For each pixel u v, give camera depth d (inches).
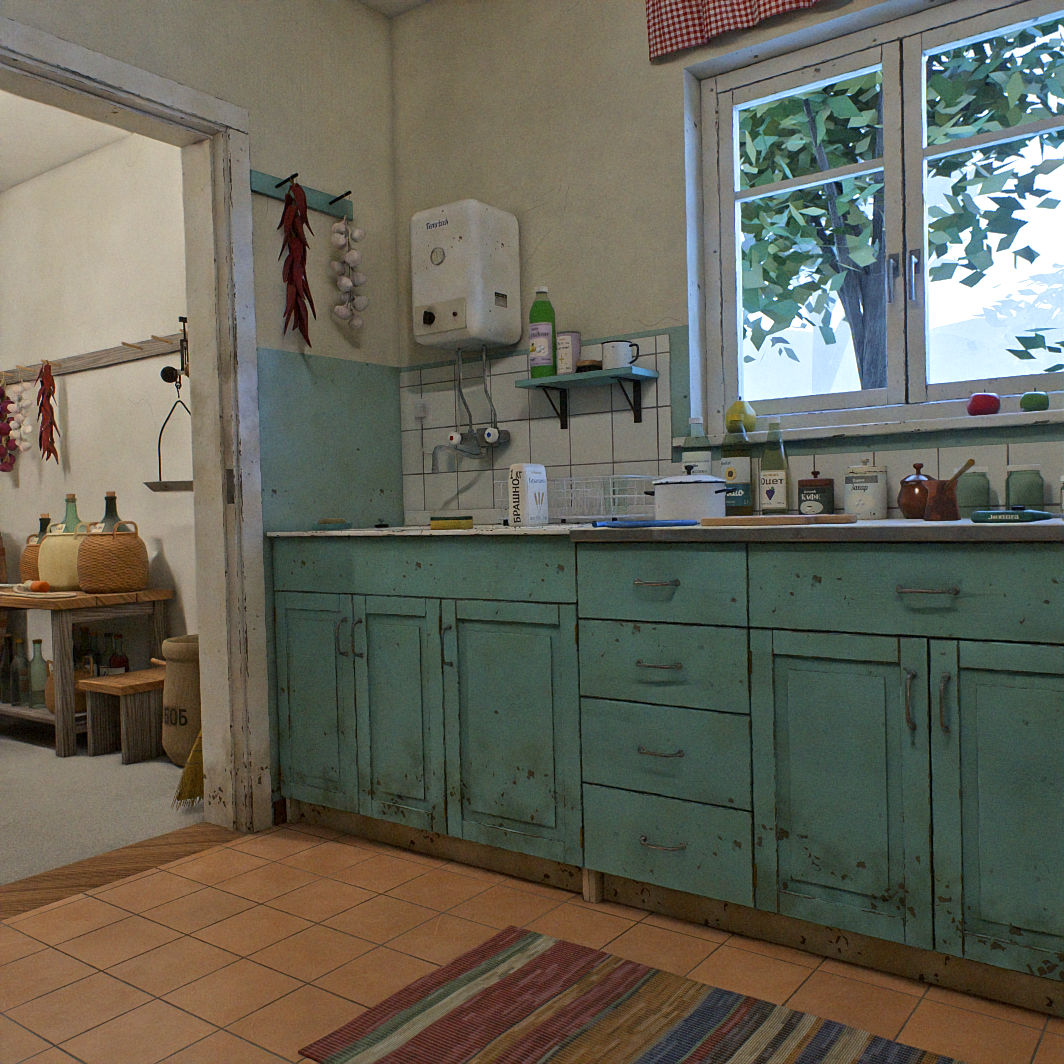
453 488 126.96
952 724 69.58
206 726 115.38
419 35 128.15
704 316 109.42
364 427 126.80
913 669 71.04
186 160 113.77
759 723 78.33
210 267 111.04
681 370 107.11
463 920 86.59
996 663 67.71
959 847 69.60
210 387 112.61
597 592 87.10
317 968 78.23
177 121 106.66
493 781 95.21
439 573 98.31
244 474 111.03
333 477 122.48
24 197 190.60
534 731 92.00
